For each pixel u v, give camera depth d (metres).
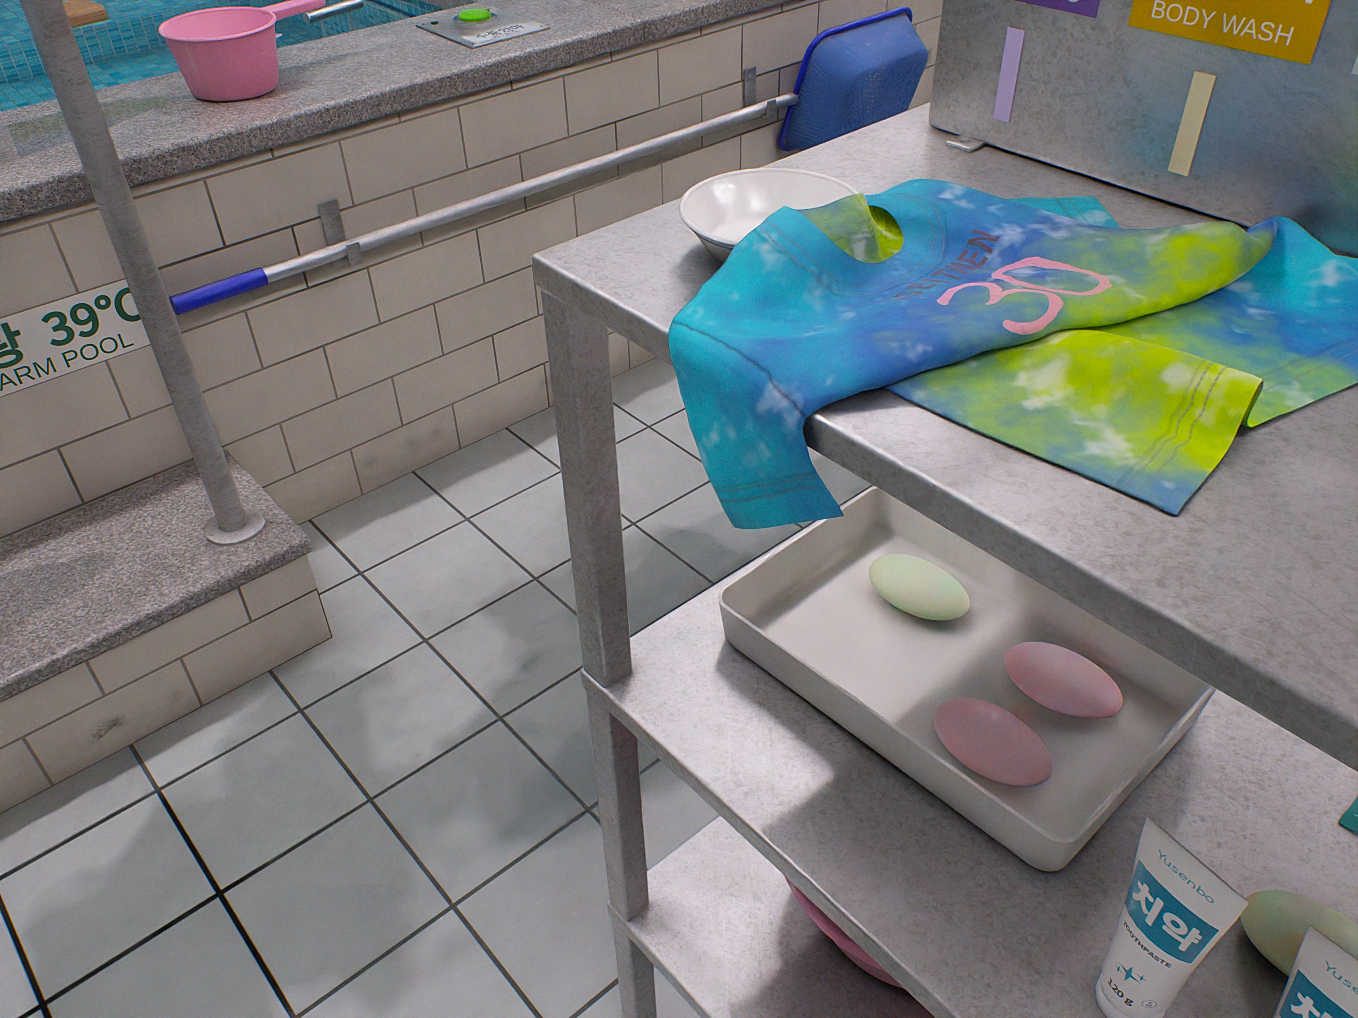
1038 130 0.680
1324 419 0.469
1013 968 0.636
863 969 0.959
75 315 1.454
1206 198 0.618
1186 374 0.460
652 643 0.844
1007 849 0.697
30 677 1.338
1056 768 0.740
